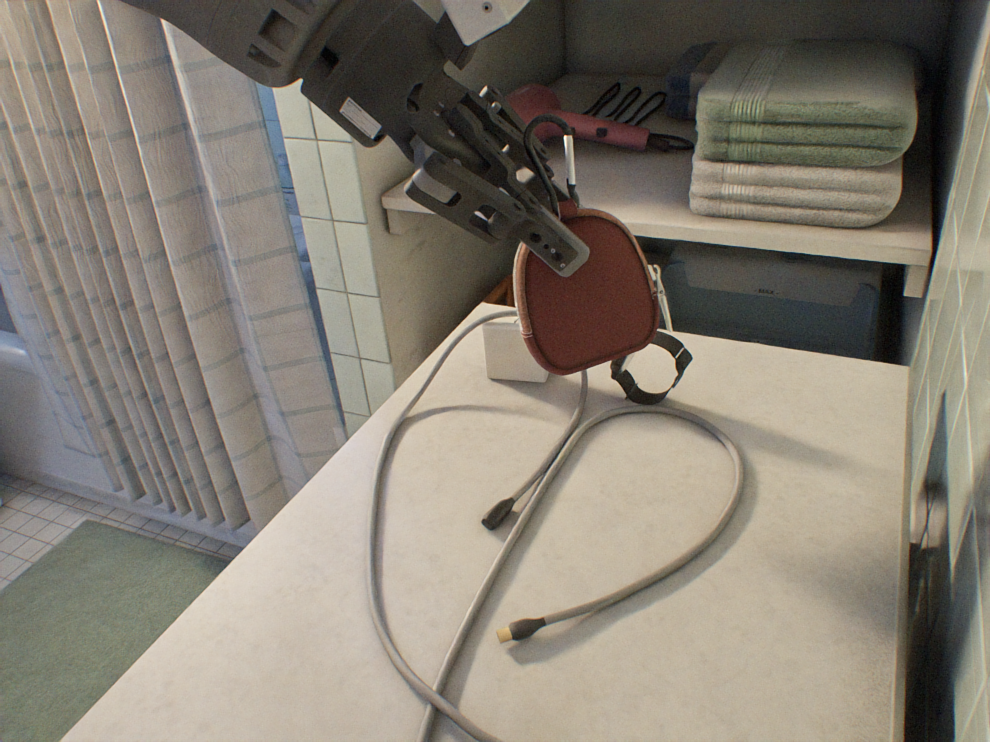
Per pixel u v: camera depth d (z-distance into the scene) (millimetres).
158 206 1128
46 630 1484
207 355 1250
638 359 604
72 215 1224
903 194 956
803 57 996
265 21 376
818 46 1047
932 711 407
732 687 363
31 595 1561
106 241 1213
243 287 1174
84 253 1254
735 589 411
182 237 1164
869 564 420
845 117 819
